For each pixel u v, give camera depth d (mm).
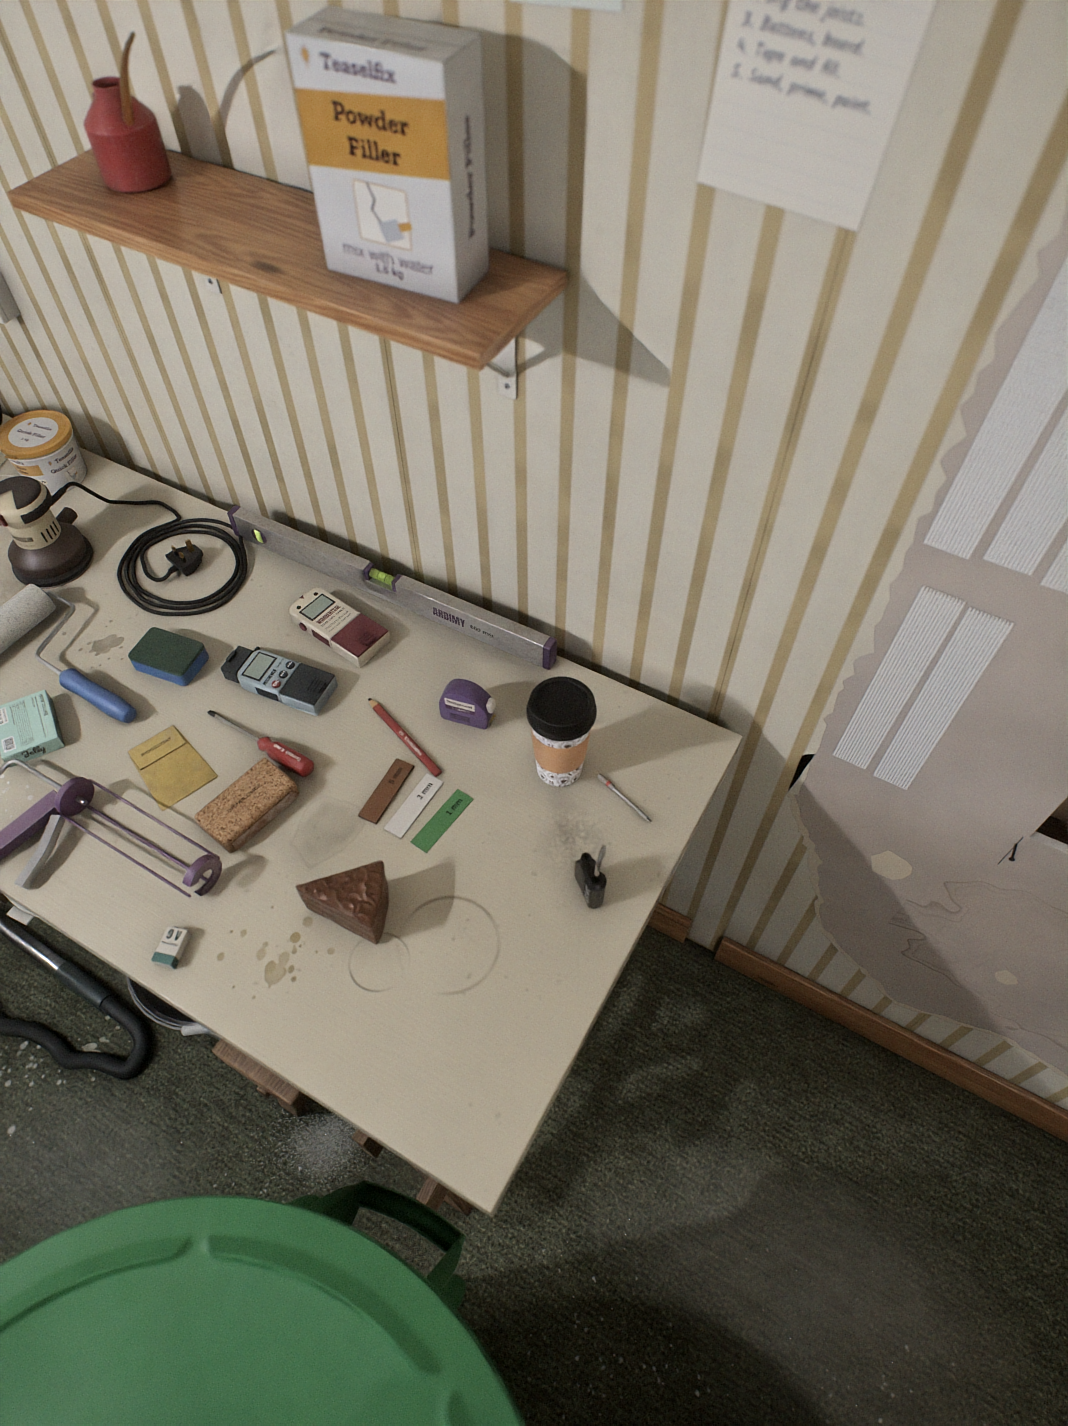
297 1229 865
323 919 1112
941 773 1172
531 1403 1470
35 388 1652
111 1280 842
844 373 850
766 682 1217
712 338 893
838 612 1065
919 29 639
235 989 1062
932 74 654
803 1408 1464
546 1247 1598
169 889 1137
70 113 1114
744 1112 1727
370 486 1351
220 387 1363
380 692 1317
